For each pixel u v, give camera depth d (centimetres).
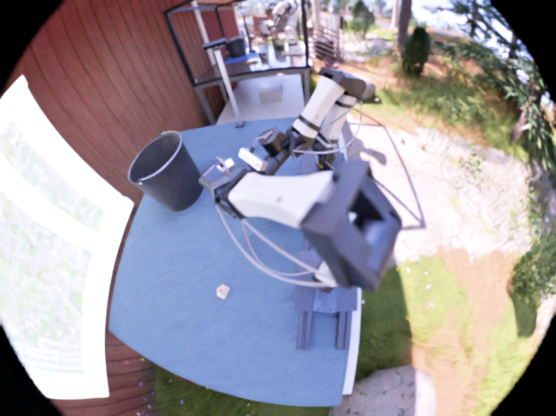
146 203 84.8
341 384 36.6
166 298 58.3
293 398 36.2
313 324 49.3
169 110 145.6
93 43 36.8
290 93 230.2
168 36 107.6
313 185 18.0
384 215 16.4
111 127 83.8
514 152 94.9
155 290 60.3
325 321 49.2
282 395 37.2
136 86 96.2
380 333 99.9
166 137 69.2
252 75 151.3
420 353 80.6
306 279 52.8
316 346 45.4
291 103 213.9
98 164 78.4
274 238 65.9
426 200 146.1
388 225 16.8
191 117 186.4
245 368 43.6
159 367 98.6
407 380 56.3
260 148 90.9
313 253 56.6
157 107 126.8
